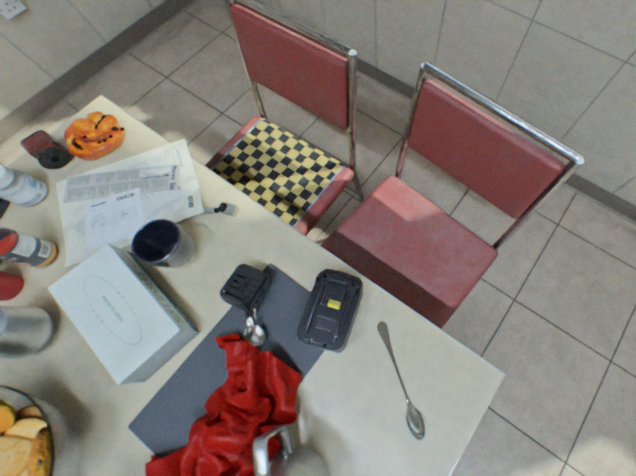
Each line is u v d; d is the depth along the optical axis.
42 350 0.646
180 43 1.937
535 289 1.438
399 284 0.977
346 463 0.583
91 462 0.582
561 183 0.725
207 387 0.621
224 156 1.128
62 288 0.617
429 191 1.603
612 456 1.223
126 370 0.569
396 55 1.593
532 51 1.192
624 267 1.475
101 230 0.731
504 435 1.245
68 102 1.782
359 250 1.013
